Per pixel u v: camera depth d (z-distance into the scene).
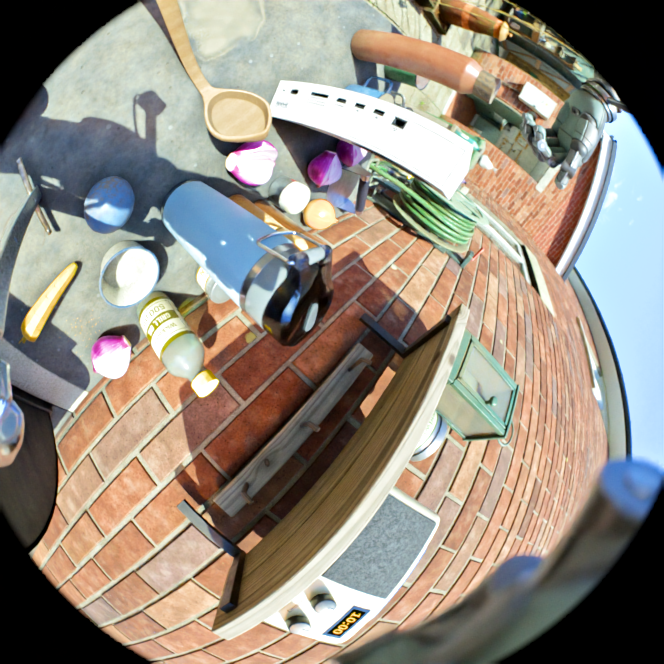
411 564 0.150
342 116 0.169
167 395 0.306
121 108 0.061
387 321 0.508
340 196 0.554
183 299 0.359
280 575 0.109
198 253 0.182
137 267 0.223
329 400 0.349
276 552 0.156
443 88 1.508
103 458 0.200
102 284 0.168
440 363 0.248
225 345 0.383
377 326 0.452
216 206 0.179
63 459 0.143
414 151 0.158
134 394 0.282
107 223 0.116
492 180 2.408
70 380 0.177
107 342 0.208
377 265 0.604
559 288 1.651
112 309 0.220
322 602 0.100
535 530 0.263
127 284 0.222
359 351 0.409
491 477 0.361
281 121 0.235
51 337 0.124
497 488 0.348
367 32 0.110
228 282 0.172
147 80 0.056
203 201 0.180
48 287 0.096
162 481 0.233
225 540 0.195
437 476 0.347
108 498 0.164
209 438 0.299
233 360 0.377
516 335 0.680
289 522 0.215
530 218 2.290
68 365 0.167
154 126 0.111
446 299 0.620
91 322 0.191
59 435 0.162
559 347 0.827
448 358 0.255
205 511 0.232
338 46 0.140
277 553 0.153
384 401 0.338
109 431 0.230
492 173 2.325
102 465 0.192
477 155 1.718
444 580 0.206
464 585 0.187
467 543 0.264
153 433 0.268
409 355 0.415
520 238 1.802
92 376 0.227
